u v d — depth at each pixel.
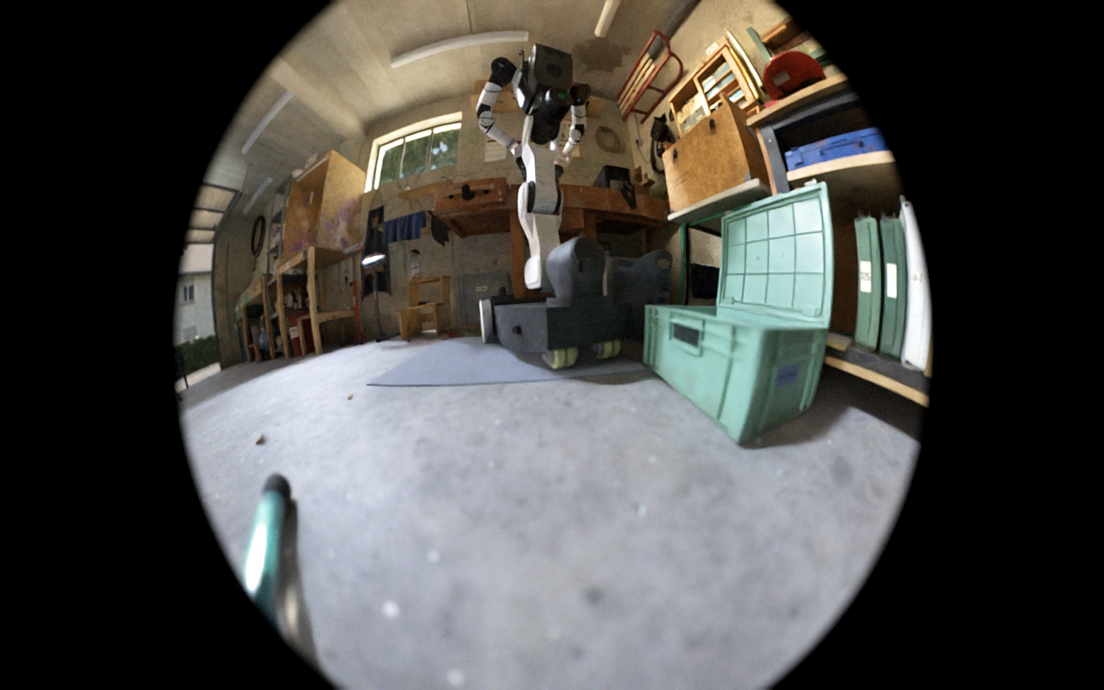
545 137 0.692
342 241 1.133
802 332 0.172
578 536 0.149
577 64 0.977
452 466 0.236
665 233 1.460
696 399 0.329
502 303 0.919
